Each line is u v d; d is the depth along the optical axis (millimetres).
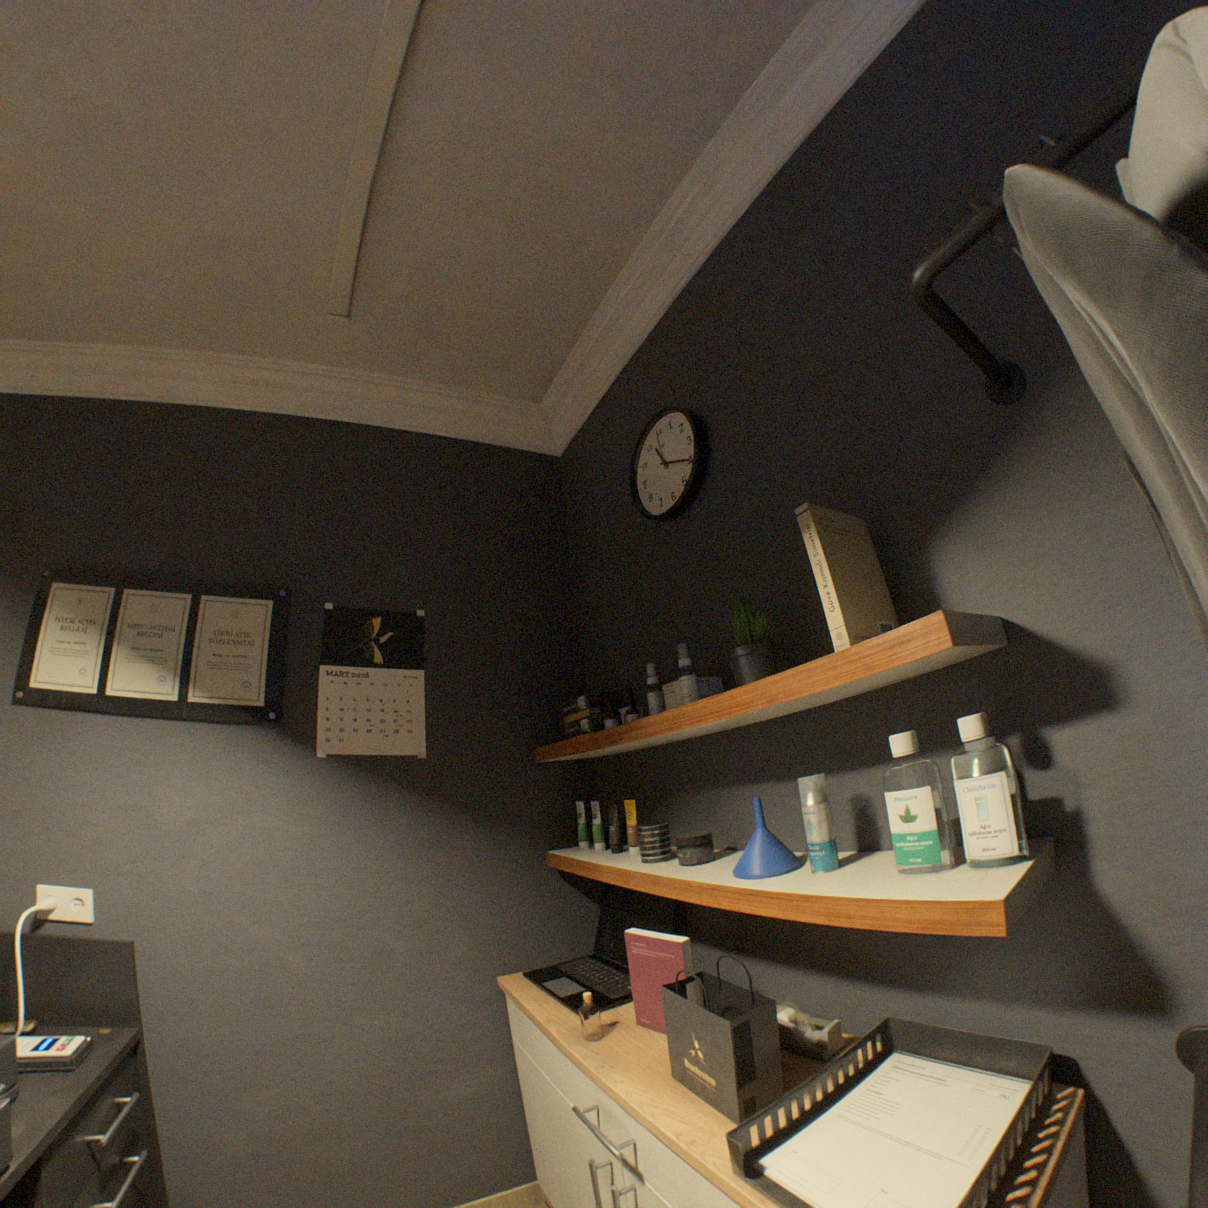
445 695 1356
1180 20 58
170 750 940
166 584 1061
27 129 467
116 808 813
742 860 700
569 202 1062
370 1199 640
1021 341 483
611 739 992
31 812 686
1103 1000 296
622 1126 525
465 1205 711
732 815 939
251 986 801
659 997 732
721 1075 462
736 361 1029
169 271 940
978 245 515
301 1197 579
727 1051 464
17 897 593
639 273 1270
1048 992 354
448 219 1057
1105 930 323
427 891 1112
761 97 784
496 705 1415
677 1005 576
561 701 1515
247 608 1158
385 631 1344
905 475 667
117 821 802
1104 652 397
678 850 868
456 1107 860
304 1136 667
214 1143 565
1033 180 118
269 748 1073
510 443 1806
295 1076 738
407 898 1081
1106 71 282
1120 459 382
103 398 1112
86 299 896
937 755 584
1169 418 93
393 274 1182
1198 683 296
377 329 1353
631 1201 463
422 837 1168
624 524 1429
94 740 840
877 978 576
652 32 657
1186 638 312
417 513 1534
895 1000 537
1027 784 460
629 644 1356
